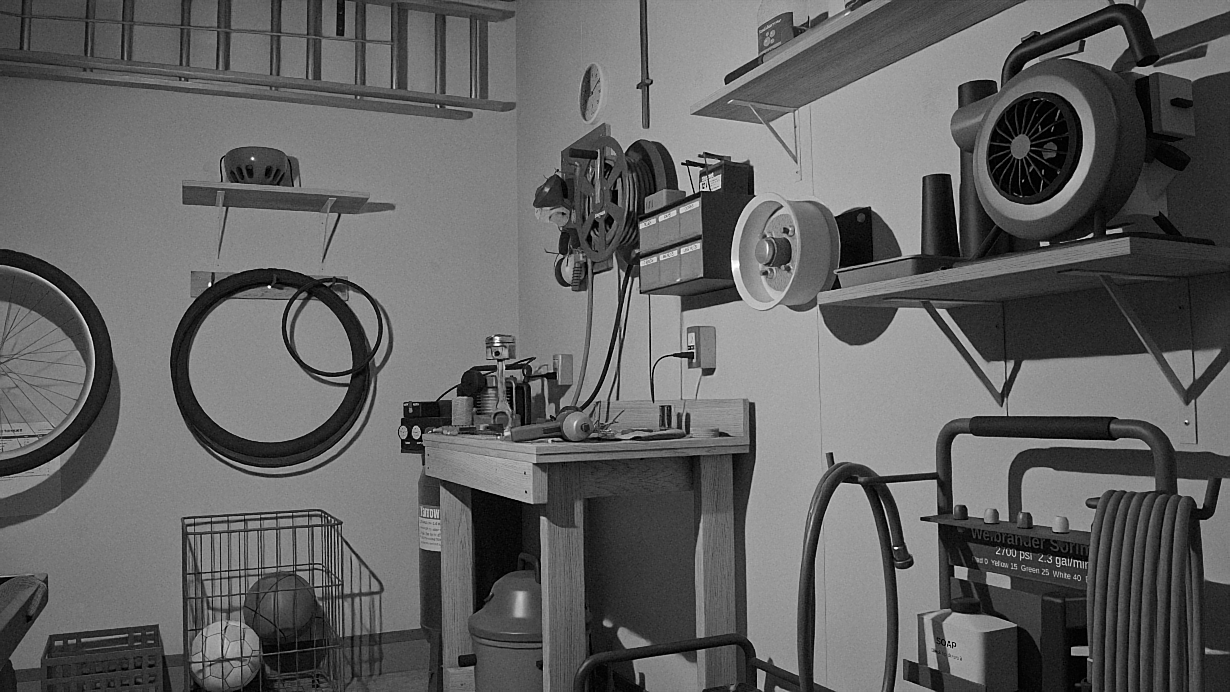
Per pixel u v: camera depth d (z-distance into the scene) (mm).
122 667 2989
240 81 3173
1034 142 1141
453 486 2763
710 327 2310
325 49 3397
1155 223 1250
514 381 3216
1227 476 1156
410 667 3390
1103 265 1079
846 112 1857
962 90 1463
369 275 3424
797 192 2005
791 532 2022
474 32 3523
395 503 3418
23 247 2946
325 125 3383
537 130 3484
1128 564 912
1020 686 1313
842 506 1865
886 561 1530
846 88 1856
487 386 3152
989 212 1246
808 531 1350
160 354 3107
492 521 3068
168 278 3131
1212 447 1175
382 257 3448
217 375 3181
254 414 3226
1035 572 1290
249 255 3248
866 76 1801
